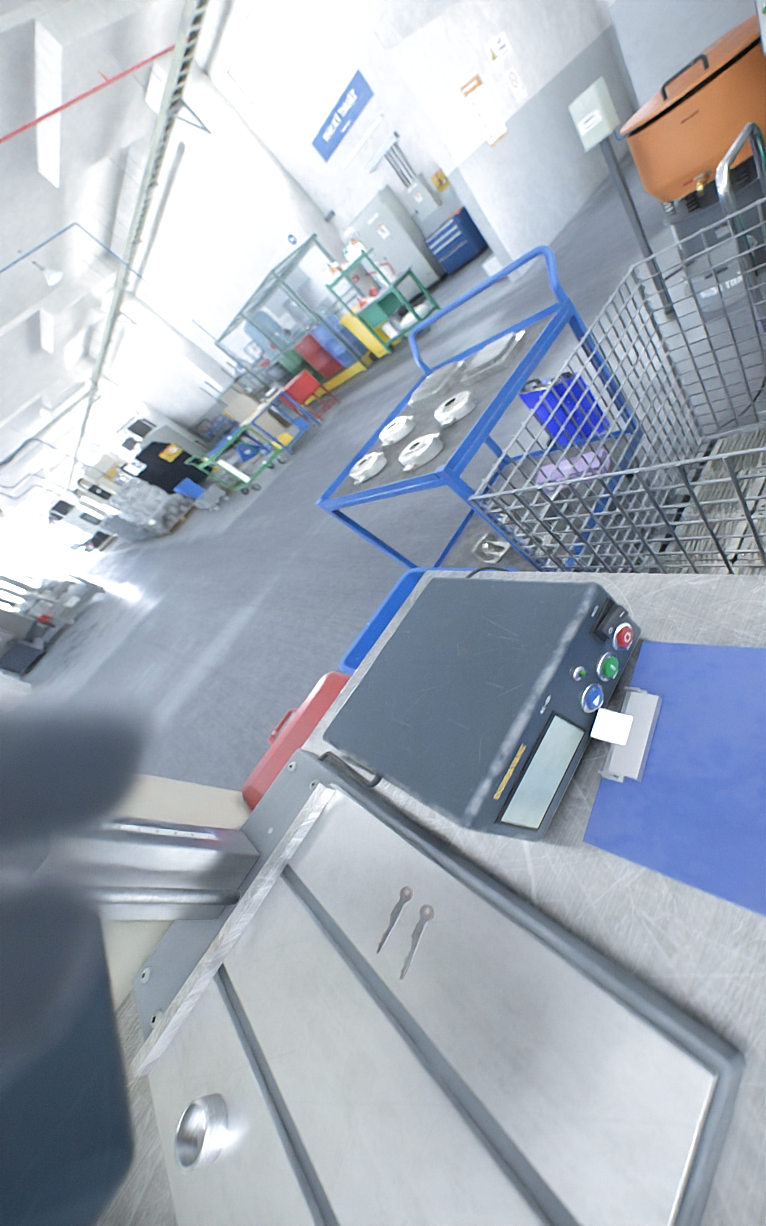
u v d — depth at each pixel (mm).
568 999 261
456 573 679
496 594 418
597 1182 213
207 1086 358
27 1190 136
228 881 480
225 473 8533
